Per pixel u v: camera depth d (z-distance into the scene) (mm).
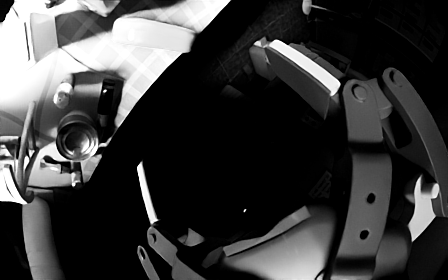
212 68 1382
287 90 1909
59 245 216
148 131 1258
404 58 843
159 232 59
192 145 1058
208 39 1132
